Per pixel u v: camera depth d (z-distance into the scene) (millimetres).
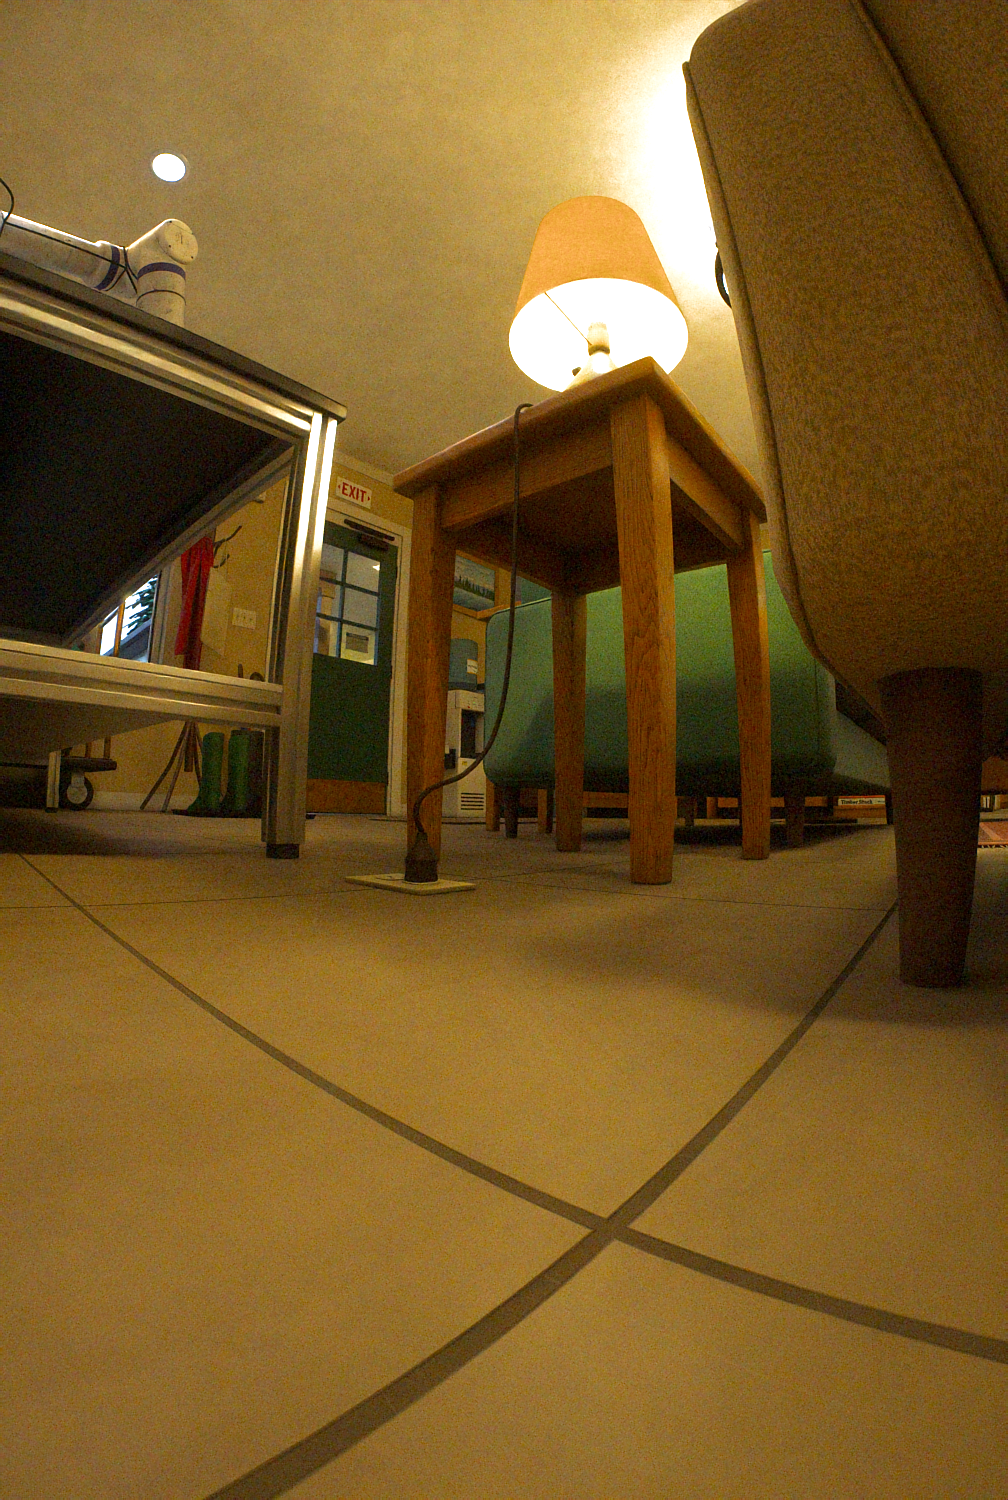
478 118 1684
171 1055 155
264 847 992
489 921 407
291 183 1928
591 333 891
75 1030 160
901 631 205
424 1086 152
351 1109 136
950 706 213
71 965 227
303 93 1526
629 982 257
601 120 1675
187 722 3038
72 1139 102
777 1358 57
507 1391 56
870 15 196
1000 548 170
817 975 250
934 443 179
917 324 180
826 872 670
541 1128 130
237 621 3596
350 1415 50
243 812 2691
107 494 1062
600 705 1368
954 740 212
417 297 2683
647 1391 55
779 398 227
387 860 851
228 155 1744
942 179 177
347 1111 135
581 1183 107
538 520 1003
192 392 732
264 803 828
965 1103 118
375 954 303
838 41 191
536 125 1712
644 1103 142
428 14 1274
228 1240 81
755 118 222
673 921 402
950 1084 129
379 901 479
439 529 875
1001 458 165
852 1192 93
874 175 186
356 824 2400
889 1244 76
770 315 226
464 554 5160
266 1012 203
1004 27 141
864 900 450
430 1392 55
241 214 2053
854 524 200
